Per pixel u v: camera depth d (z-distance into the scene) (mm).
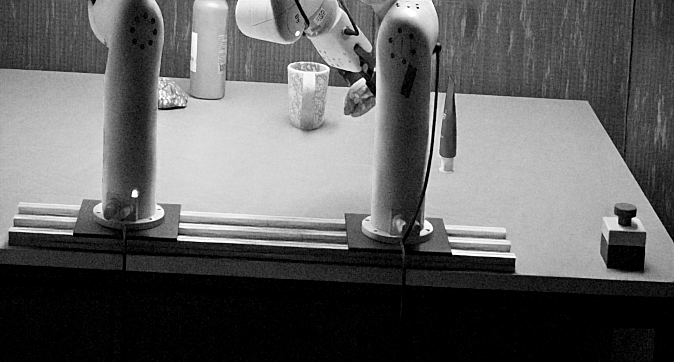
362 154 3836
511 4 4365
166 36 4359
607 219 3320
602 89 4408
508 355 4527
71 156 3692
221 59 4149
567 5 4369
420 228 3211
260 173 3668
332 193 3578
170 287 3221
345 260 3215
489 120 4147
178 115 4021
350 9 4358
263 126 3983
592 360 4535
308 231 3284
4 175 3549
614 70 4401
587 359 4534
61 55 4362
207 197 3505
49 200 3428
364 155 3830
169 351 4504
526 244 3371
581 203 3621
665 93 4414
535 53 4388
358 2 4355
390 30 3172
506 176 3757
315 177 3667
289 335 4504
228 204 3475
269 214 3436
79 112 3993
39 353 4498
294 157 3784
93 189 3505
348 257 3215
